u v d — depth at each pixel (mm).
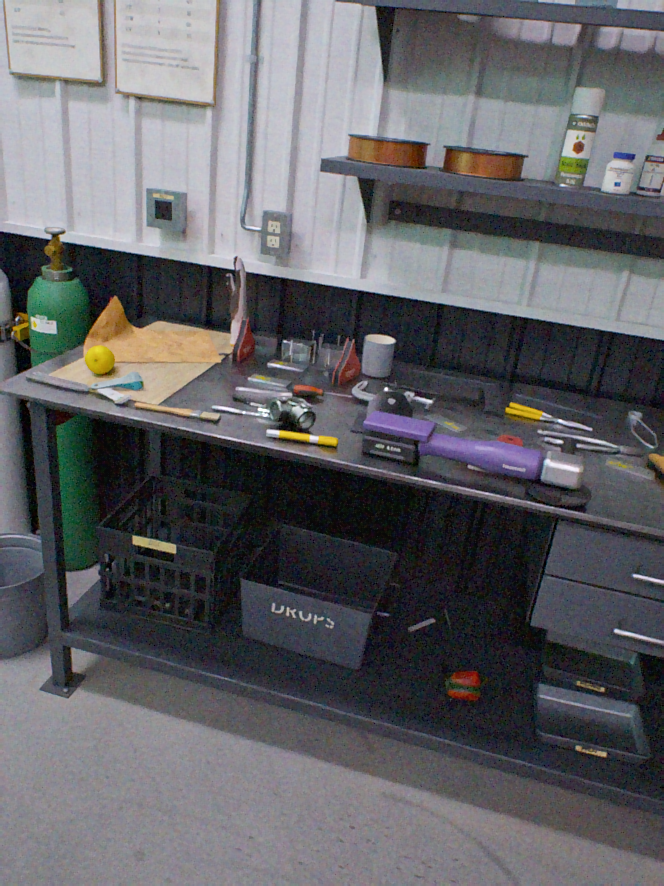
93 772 1754
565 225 1793
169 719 1926
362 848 1647
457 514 2216
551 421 1724
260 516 2388
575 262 1846
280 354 1975
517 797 1817
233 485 2390
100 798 1692
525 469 1350
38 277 2108
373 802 1760
